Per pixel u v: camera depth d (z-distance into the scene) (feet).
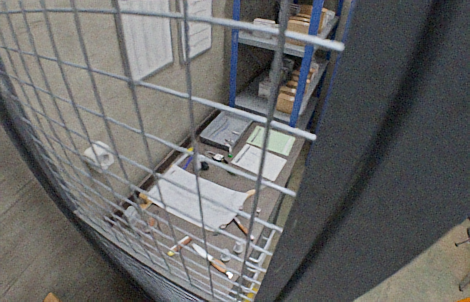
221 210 3.089
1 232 1.564
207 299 1.508
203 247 2.710
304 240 0.552
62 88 1.807
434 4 0.225
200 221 0.835
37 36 1.427
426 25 0.247
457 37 0.173
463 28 0.166
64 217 2.233
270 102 0.402
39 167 1.528
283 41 0.332
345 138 0.346
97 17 1.840
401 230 0.348
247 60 5.288
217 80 4.384
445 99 0.213
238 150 3.912
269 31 0.340
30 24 1.336
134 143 2.960
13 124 1.247
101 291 3.146
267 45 3.680
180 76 3.343
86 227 2.089
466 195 0.259
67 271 2.424
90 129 2.252
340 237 0.424
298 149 4.013
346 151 0.358
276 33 0.337
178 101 3.527
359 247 0.418
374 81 0.278
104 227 1.825
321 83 7.322
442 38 0.188
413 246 0.356
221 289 2.371
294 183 7.409
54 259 2.205
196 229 2.873
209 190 3.307
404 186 0.299
